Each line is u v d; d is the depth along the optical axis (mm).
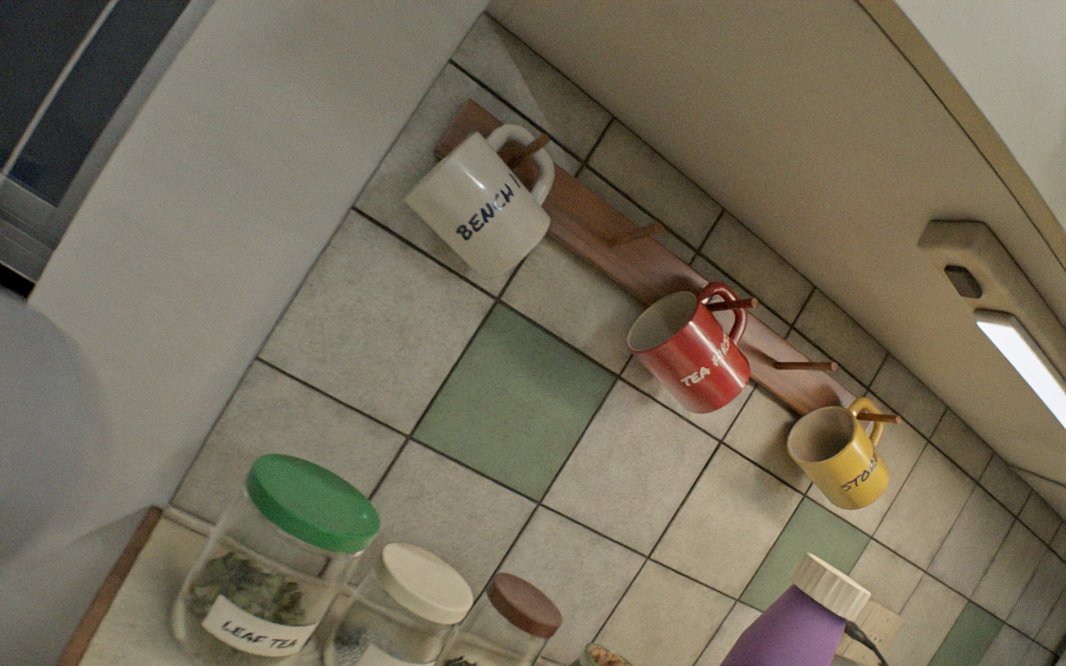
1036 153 298
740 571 691
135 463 483
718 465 655
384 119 503
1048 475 753
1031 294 385
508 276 548
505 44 514
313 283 498
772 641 509
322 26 476
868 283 565
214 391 495
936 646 851
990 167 312
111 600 363
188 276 475
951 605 843
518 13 476
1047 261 352
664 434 628
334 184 499
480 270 471
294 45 472
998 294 382
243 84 465
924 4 259
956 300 482
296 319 498
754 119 421
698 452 646
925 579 809
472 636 590
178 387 486
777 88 371
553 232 536
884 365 711
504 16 494
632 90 489
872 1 261
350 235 501
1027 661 970
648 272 571
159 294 470
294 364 503
